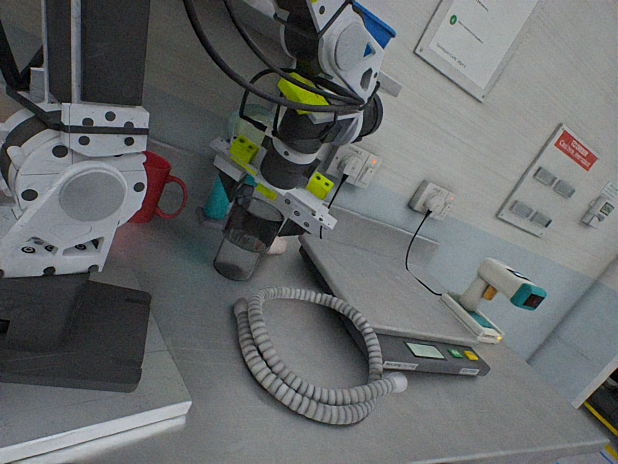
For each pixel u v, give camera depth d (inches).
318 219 19.32
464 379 24.89
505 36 33.95
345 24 13.02
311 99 14.10
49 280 10.53
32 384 10.72
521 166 43.84
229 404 14.17
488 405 23.33
